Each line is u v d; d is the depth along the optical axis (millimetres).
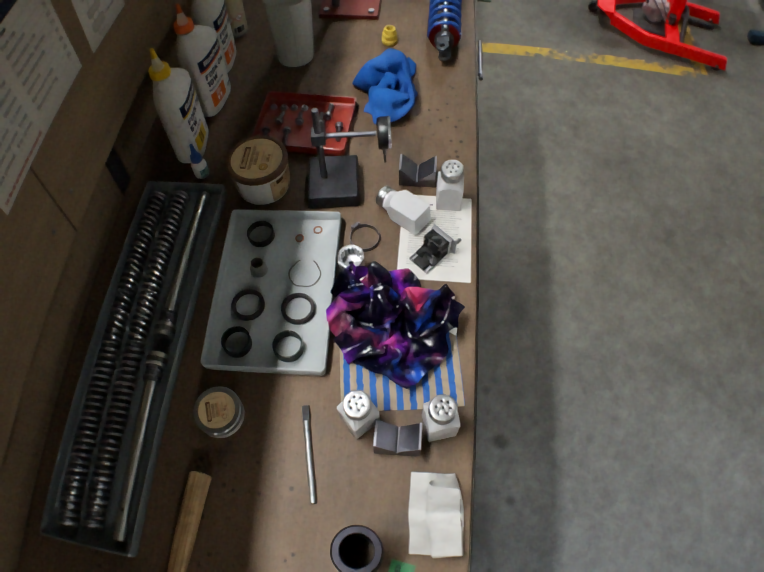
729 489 1654
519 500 1666
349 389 905
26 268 773
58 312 926
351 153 1137
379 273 952
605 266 2054
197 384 909
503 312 1968
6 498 773
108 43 930
